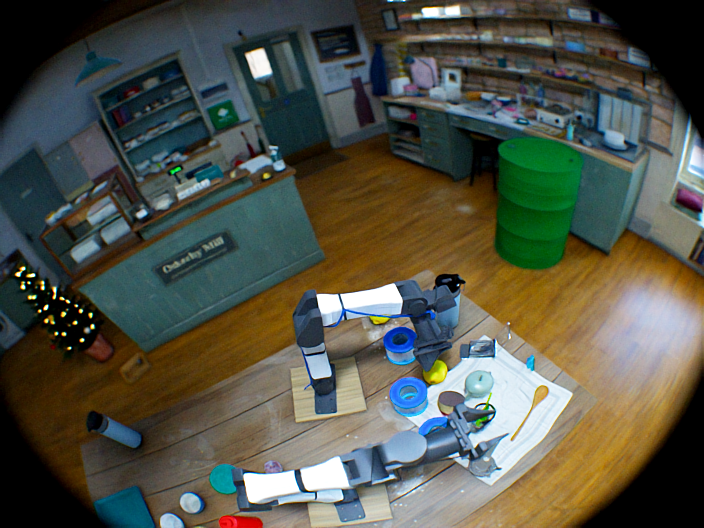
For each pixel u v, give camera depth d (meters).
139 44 2.526
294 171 2.186
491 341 1.005
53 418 1.867
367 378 1.044
